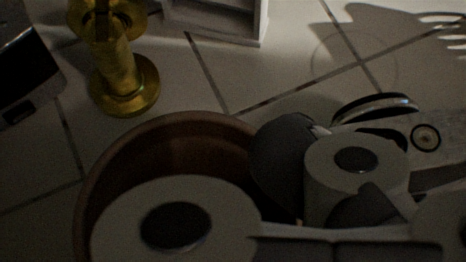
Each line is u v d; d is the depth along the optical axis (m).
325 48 0.402
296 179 0.132
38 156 0.366
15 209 0.352
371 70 0.393
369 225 0.110
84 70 0.395
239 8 0.369
